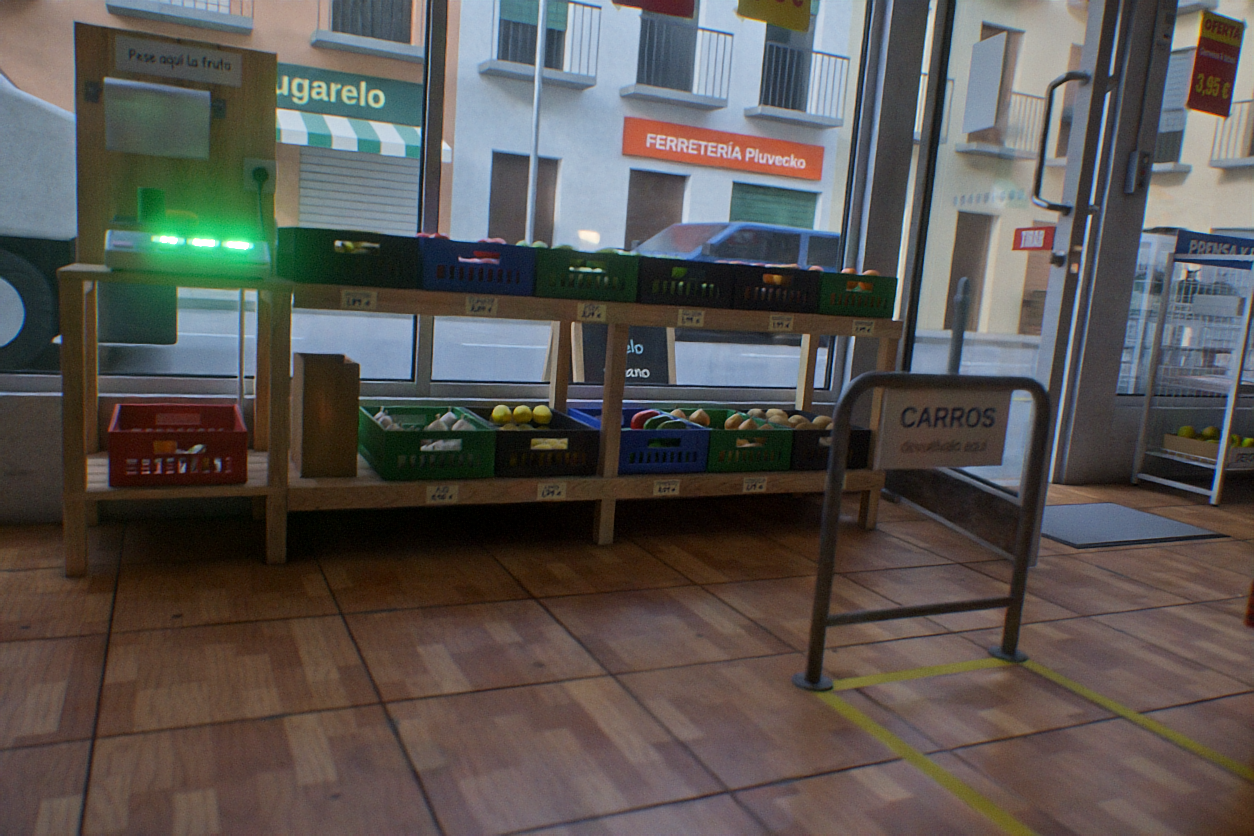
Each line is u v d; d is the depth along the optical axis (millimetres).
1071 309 2744
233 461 2339
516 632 2082
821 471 3095
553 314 2585
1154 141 4131
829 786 1543
